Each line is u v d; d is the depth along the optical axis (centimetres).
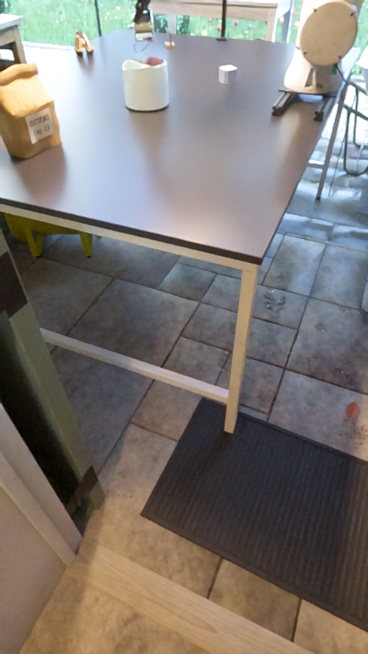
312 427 141.6
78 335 173.0
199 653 100.0
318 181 261.1
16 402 93.4
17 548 85.5
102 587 109.4
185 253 92.1
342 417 144.0
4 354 74.4
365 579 109.5
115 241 219.5
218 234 89.5
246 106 142.7
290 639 101.6
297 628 103.1
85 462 103.7
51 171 111.3
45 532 92.6
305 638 101.6
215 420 143.7
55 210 97.7
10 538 81.9
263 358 162.8
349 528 118.7
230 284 193.9
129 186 104.9
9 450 73.2
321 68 136.0
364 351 164.4
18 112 108.9
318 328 173.5
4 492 75.4
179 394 151.8
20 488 77.8
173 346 168.3
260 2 224.3
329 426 141.7
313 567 112.0
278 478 128.7
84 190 103.8
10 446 73.1
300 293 188.8
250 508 122.6
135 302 186.4
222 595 108.1
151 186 104.7
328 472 130.2
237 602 107.0
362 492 125.7
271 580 109.7
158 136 126.2
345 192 251.1
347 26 111.6
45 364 75.0
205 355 164.4
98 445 138.2
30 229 196.8
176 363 161.8
